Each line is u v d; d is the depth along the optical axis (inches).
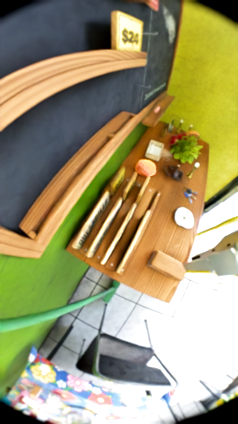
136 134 20.23
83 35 2.16
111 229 15.57
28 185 5.30
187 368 21.82
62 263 16.71
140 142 22.56
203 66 12.43
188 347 27.74
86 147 7.60
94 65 2.82
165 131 22.32
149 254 14.98
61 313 9.98
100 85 5.57
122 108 9.42
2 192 4.07
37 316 7.07
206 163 21.14
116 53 2.98
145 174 18.69
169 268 12.88
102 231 13.14
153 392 15.97
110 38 3.08
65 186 6.82
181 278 12.36
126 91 8.24
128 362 12.65
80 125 6.43
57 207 6.01
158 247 15.30
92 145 7.67
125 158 21.35
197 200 17.88
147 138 23.13
